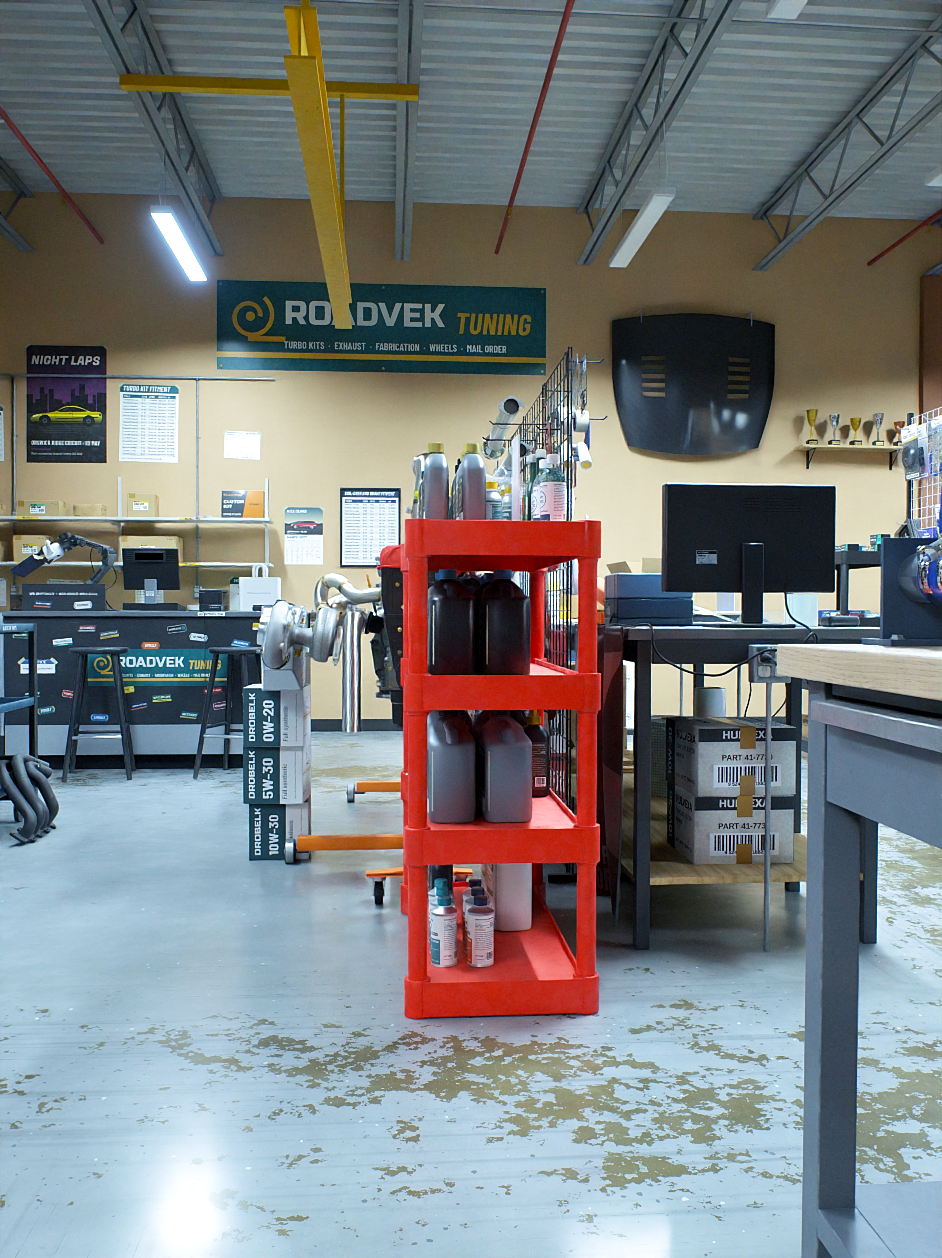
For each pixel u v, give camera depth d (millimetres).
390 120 6874
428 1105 1982
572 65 6194
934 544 1222
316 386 8221
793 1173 1738
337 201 4291
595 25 5748
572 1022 2389
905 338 8579
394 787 5187
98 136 7161
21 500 7783
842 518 8567
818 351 8525
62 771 6152
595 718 2437
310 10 2920
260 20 5746
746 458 8496
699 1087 2059
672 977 2686
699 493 2946
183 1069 2135
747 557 2940
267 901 3390
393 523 8284
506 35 5861
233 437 8179
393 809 4993
